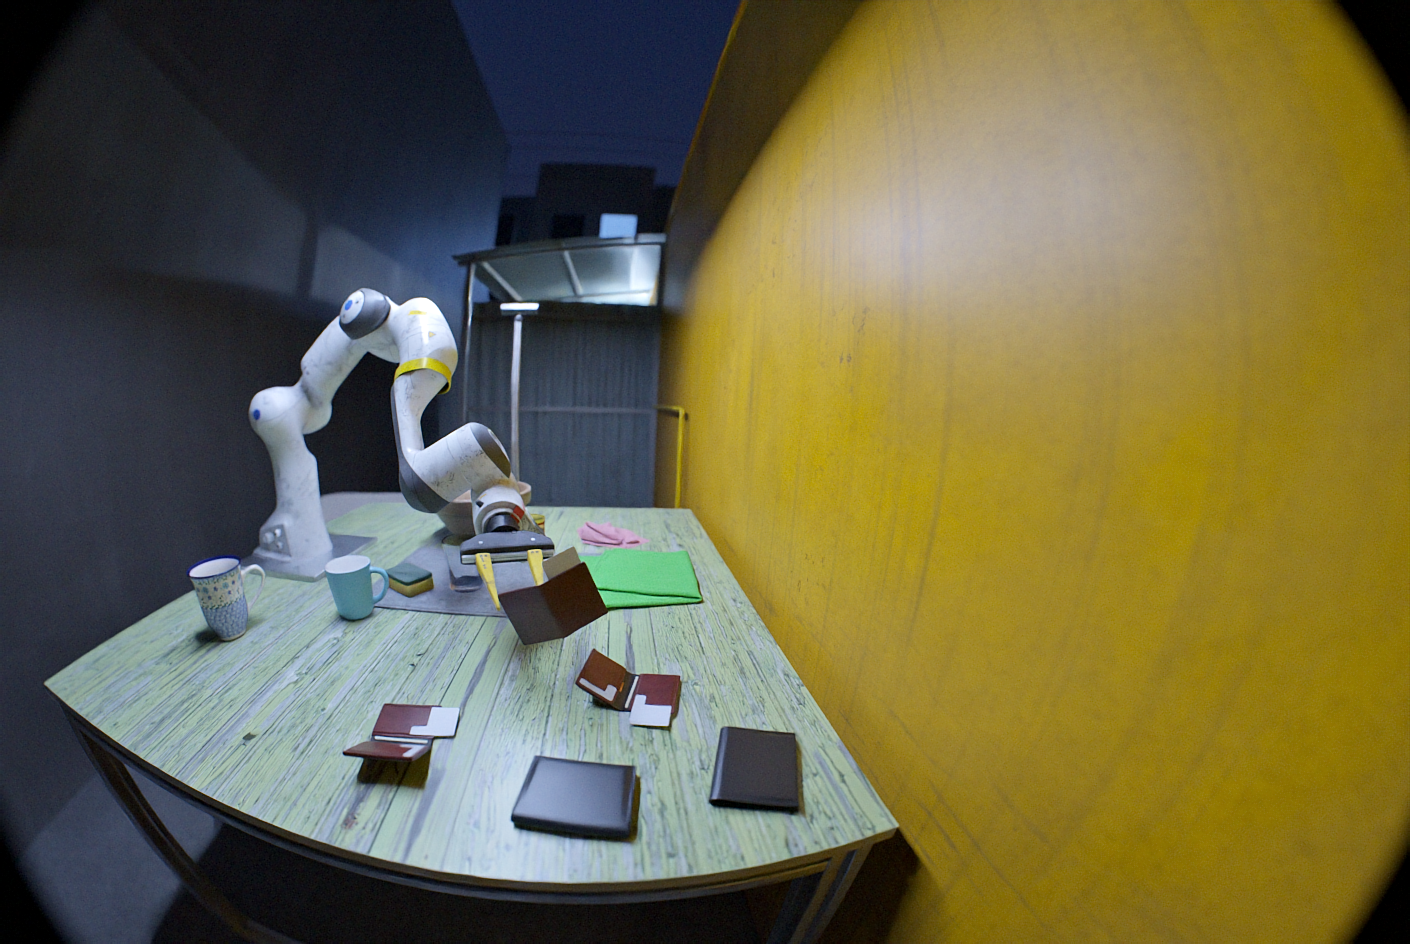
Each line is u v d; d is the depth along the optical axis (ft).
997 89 0.692
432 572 2.511
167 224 2.064
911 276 1.239
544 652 1.844
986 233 0.887
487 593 2.338
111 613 1.703
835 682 1.713
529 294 14.051
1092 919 0.361
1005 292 0.861
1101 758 0.524
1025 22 0.502
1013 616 0.851
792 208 2.195
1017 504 0.868
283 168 4.039
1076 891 0.437
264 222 4.090
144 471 2.490
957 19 0.707
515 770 1.117
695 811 1.050
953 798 0.918
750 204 3.006
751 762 1.217
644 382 10.946
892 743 1.259
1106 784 0.490
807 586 2.063
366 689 1.301
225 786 0.573
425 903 1.987
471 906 2.119
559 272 12.019
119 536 2.004
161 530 2.794
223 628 1.185
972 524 1.022
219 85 1.762
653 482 11.284
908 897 0.955
